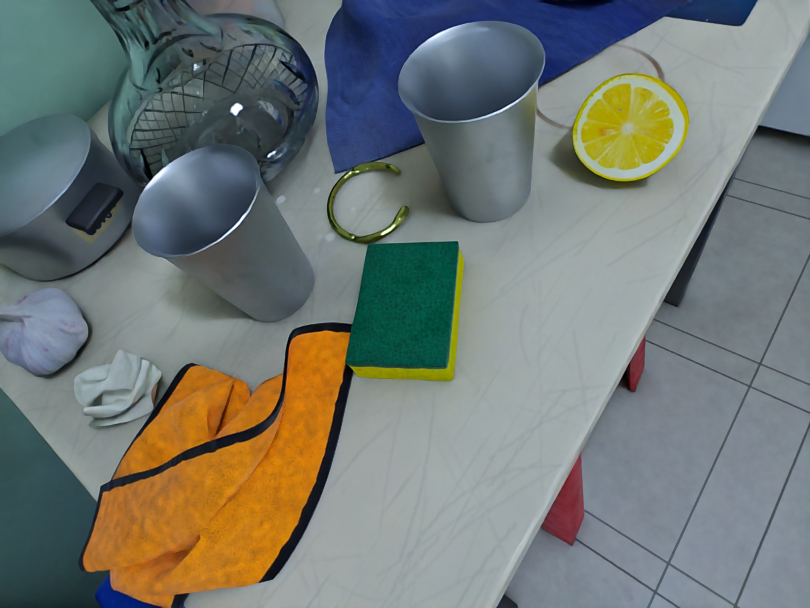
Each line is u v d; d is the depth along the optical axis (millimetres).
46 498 675
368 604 243
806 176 1101
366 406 292
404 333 282
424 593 240
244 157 281
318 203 380
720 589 806
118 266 405
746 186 1126
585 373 269
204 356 340
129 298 384
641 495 895
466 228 334
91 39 502
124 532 267
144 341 360
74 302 377
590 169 313
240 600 259
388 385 295
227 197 317
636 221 304
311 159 406
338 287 338
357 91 422
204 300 364
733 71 339
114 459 319
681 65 353
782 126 1111
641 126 292
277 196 395
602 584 849
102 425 325
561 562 879
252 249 274
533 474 252
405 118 397
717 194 301
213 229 326
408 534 254
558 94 370
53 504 688
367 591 246
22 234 364
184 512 251
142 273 394
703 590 811
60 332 344
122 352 332
